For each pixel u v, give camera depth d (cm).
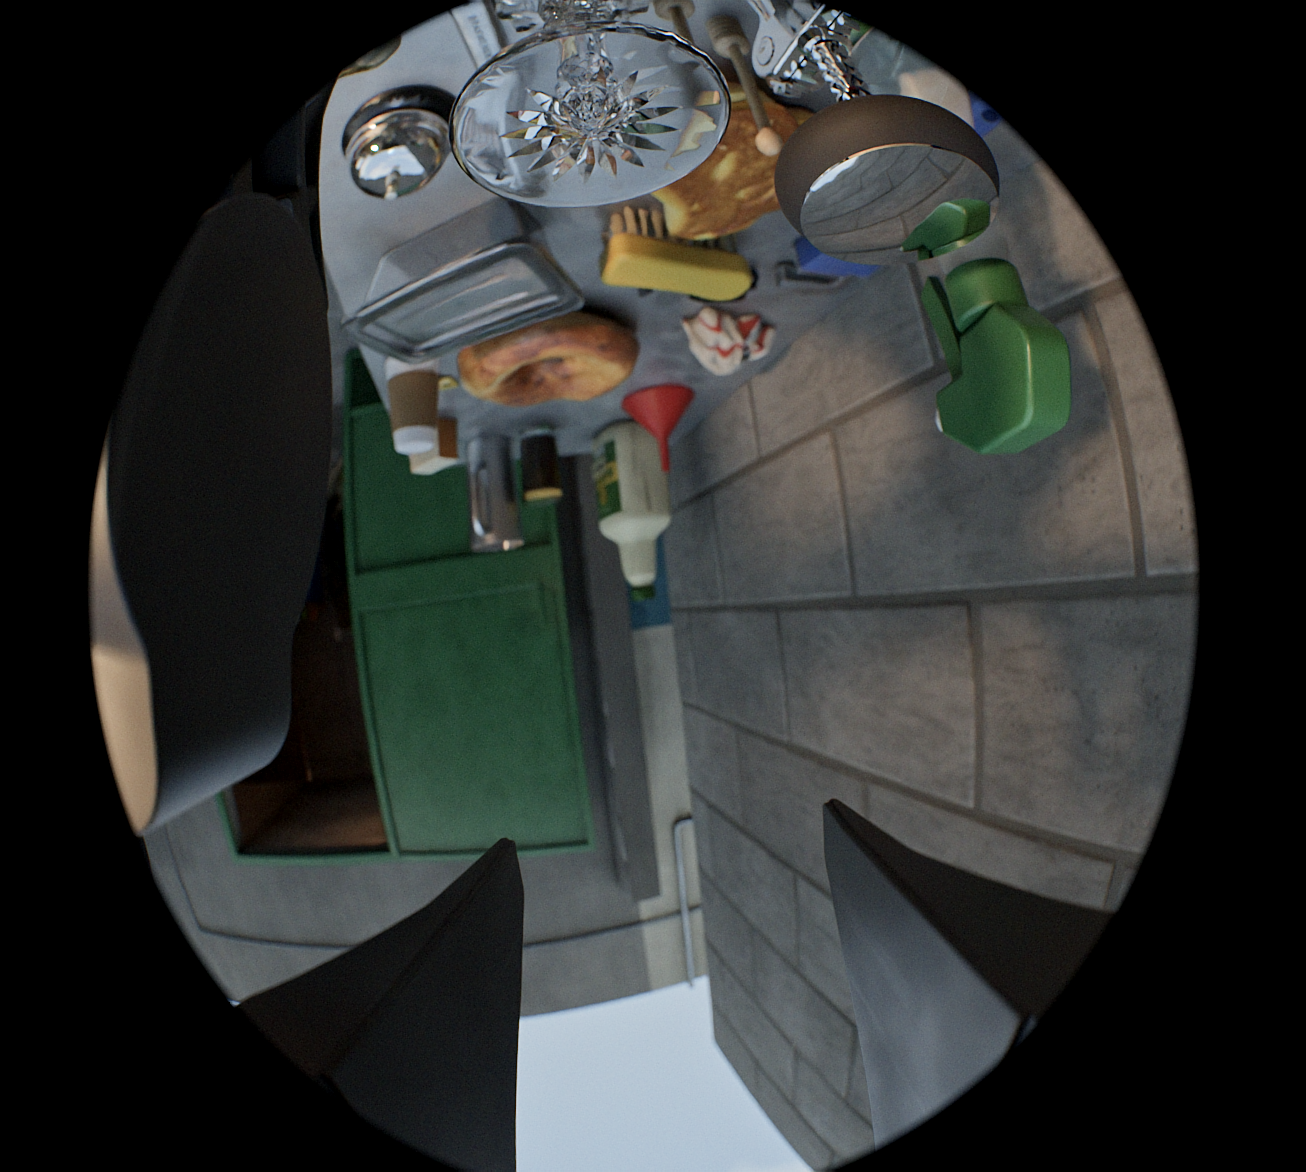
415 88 21.4
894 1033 5.9
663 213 40.9
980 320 16.3
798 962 84.4
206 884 189.3
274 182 10.2
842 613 68.4
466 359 56.5
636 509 98.6
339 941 210.6
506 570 221.1
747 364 78.2
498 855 9.4
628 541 103.0
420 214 34.8
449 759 220.1
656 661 259.1
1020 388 14.7
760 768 95.5
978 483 44.4
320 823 432.2
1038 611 38.9
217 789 5.1
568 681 222.0
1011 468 40.1
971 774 47.4
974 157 9.0
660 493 100.5
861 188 10.8
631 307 57.5
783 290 56.2
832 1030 71.9
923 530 52.7
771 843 93.0
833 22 10.5
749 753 99.5
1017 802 41.1
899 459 54.8
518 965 8.9
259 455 5.7
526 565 221.6
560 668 223.6
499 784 221.3
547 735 222.9
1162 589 25.3
